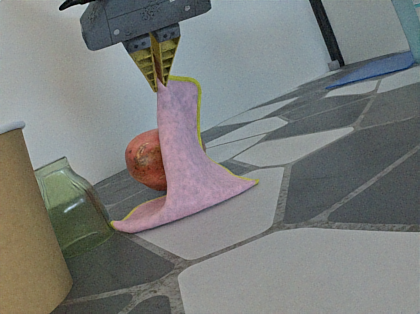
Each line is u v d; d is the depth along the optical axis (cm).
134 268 34.1
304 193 36.6
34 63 82.4
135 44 40.3
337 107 69.8
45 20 84.2
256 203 39.0
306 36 133.8
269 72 122.1
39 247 30.9
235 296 24.0
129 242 41.4
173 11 39.3
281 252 27.4
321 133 56.1
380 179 32.6
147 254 36.3
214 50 110.9
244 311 22.0
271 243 29.4
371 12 124.2
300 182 40.0
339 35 137.0
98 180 89.4
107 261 38.1
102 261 38.5
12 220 28.8
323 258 24.4
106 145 91.2
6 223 28.2
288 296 21.9
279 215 34.0
